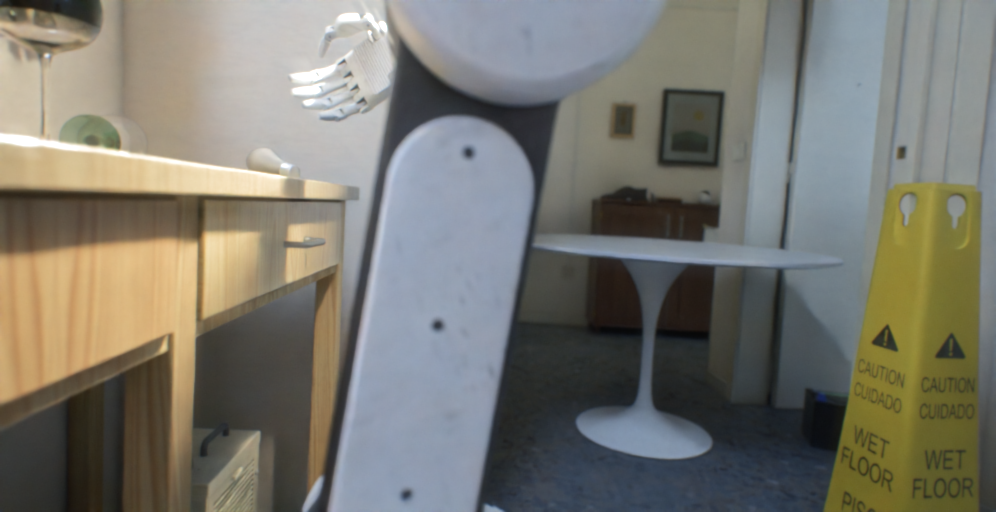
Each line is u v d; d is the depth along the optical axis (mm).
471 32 295
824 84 2560
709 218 3974
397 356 336
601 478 1870
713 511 1708
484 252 339
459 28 294
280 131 1323
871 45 2571
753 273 2662
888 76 1777
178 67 1309
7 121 999
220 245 623
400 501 343
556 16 300
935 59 1391
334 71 805
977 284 1060
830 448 2219
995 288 1371
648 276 2166
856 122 2591
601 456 2035
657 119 4217
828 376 2670
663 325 4023
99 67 1228
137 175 429
